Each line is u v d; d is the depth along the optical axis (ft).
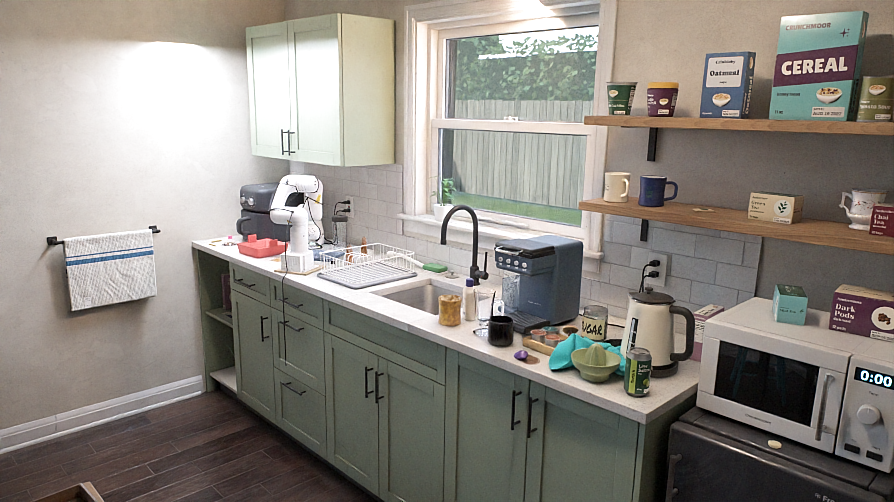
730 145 6.580
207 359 12.261
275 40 10.620
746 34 6.316
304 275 9.463
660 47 6.968
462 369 7.038
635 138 7.336
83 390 10.866
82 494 4.819
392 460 8.255
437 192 9.853
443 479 7.521
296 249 9.601
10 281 9.856
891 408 4.628
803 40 5.550
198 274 11.884
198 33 11.172
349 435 8.923
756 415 5.344
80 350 10.725
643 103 7.204
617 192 6.934
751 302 6.078
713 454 5.250
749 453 5.060
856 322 5.208
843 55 5.361
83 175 10.304
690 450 5.394
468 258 9.524
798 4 5.952
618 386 5.833
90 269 10.377
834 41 5.392
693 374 6.128
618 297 7.757
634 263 7.534
